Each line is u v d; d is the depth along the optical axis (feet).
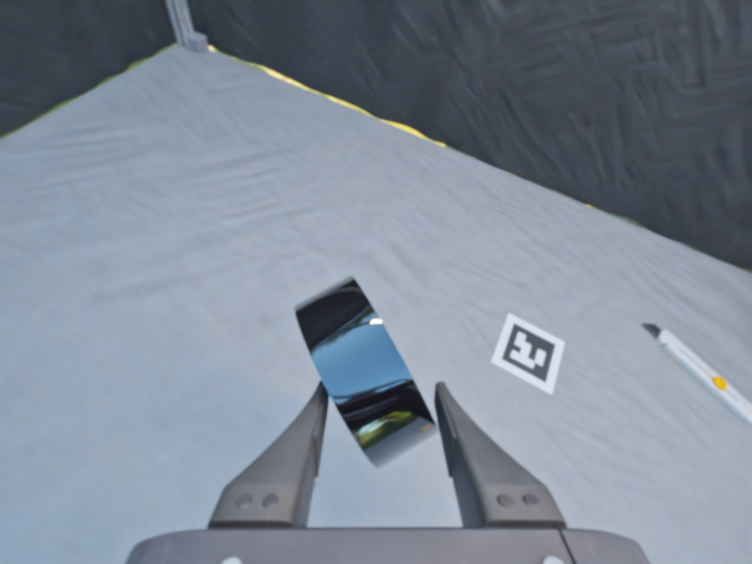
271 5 2.178
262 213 1.844
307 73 2.396
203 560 0.287
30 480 1.138
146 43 2.329
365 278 1.731
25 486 1.128
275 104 2.332
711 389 1.680
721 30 1.482
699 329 1.882
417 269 1.807
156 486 1.179
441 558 0.291
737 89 1.599
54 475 1.154
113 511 1.129
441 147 2.361
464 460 0.429
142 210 1.741
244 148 2.074
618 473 1.429
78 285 1.496
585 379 1.626
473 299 1.763
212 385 1.370
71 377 1.310
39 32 1.805
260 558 0.288
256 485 0.379
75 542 1.078
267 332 1.514
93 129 1.972
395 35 1.991
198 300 1.542
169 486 1.185
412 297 1.715
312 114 2.336
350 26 2.074
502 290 1.819
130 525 1.118
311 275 1.694
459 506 0.443
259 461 0.412
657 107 1.761
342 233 1.855
